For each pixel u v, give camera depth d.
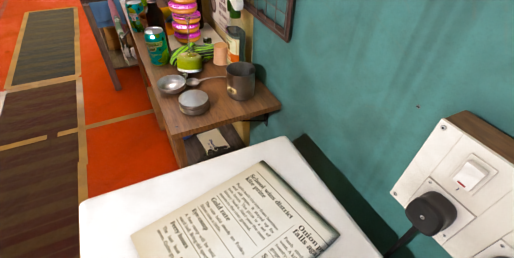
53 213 1.428
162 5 1.346
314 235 0.443
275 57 0.754
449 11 0.328
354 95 0.517
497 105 0.311
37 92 2.177
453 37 0.332
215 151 1.143
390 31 0.408
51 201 1.479
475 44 0.314
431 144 0.340
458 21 0.322
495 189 0.288
